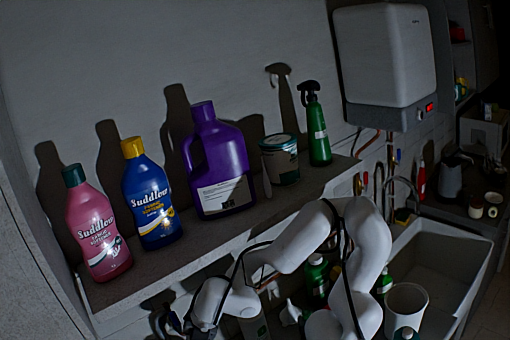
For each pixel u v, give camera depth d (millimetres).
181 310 999
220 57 899
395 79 991
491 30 1676
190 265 703
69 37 641
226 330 1137
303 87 910
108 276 677
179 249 757
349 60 1109
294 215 1207
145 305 916
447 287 1481
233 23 895
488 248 1292
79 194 613
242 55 939
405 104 1020
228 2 868
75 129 708
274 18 974
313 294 1181
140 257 754
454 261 1493
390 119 1078
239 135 802
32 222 477
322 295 1193
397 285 985
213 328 821
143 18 740
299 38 1051
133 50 748
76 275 775
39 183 677
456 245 1461
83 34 660
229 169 811
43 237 532
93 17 662
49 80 639
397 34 920
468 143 2000
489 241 1281
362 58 1060
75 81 680
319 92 1158
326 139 989
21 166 581
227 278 788
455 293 1423
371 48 1010
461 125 1998
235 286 801
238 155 810
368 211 656
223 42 892
